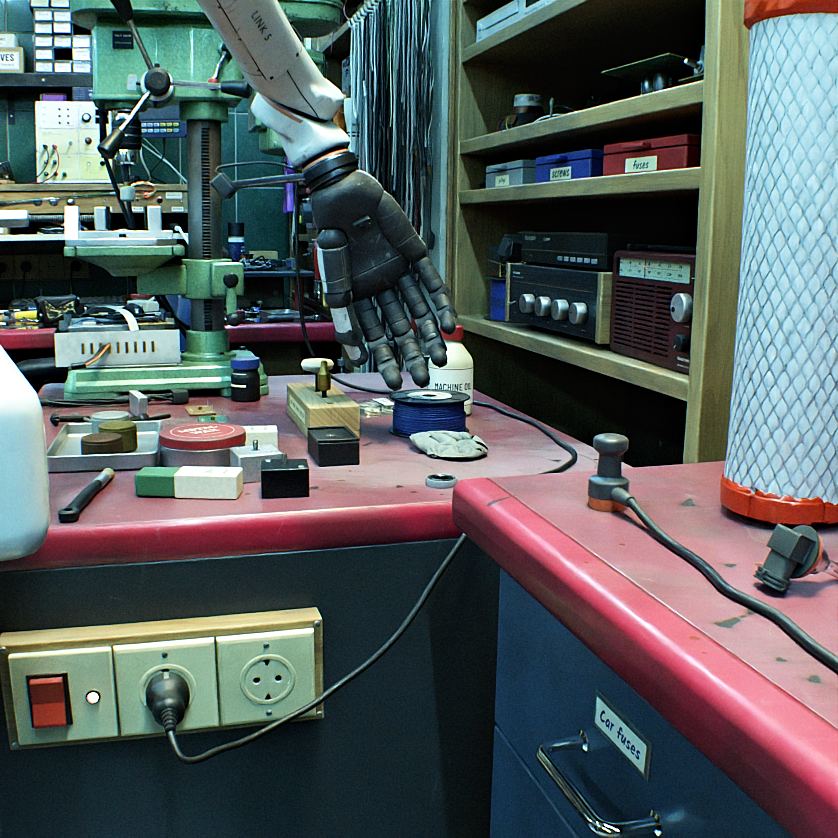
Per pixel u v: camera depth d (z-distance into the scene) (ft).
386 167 5.910
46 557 2.489
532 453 3.441
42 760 2.598
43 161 9.140
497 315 5.063
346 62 8.090
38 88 9.884
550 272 4.231
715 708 1.315
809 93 1.840
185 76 4.331
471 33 5.076
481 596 2.902
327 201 3.314
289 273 8.882
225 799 2.786
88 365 4.348
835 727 1.196
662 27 4.046
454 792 3.016
